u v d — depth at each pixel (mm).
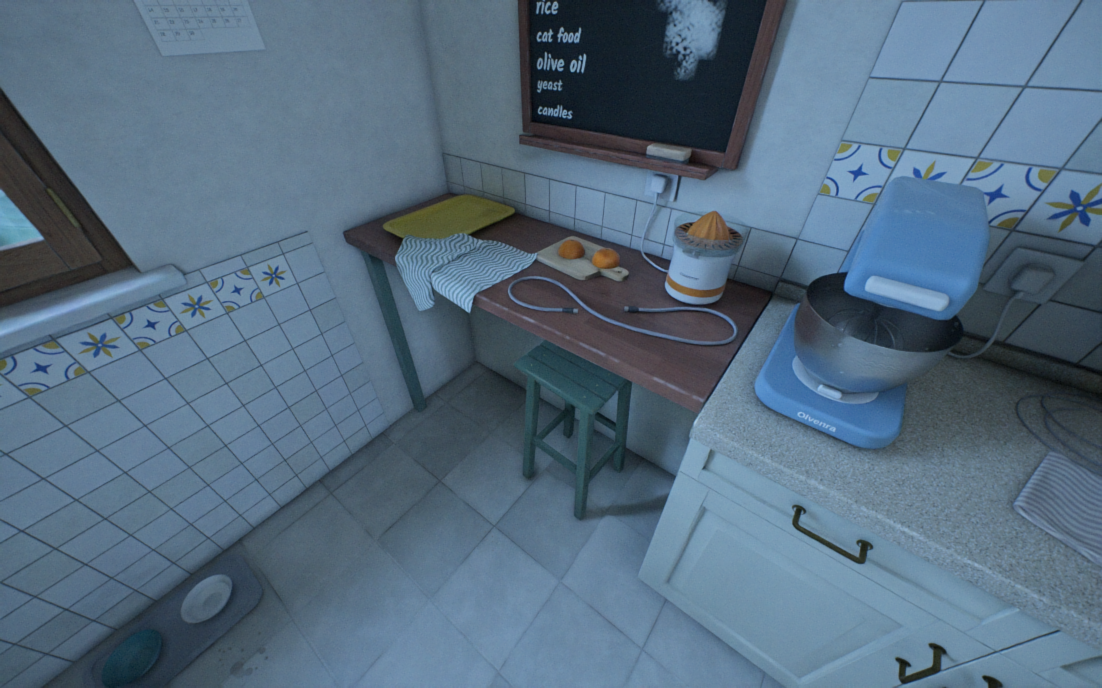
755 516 750
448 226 1284
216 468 1254
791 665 939
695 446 752
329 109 1110
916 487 577
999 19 576
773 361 720
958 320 566
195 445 1177
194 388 1115
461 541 1408
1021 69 587
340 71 1094
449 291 1032
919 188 603
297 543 1408
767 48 738
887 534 551
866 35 668
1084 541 510
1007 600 494
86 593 1107
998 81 605
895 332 662
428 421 1821
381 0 1104
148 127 853
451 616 1234
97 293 865
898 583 629
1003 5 568
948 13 601
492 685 1106
